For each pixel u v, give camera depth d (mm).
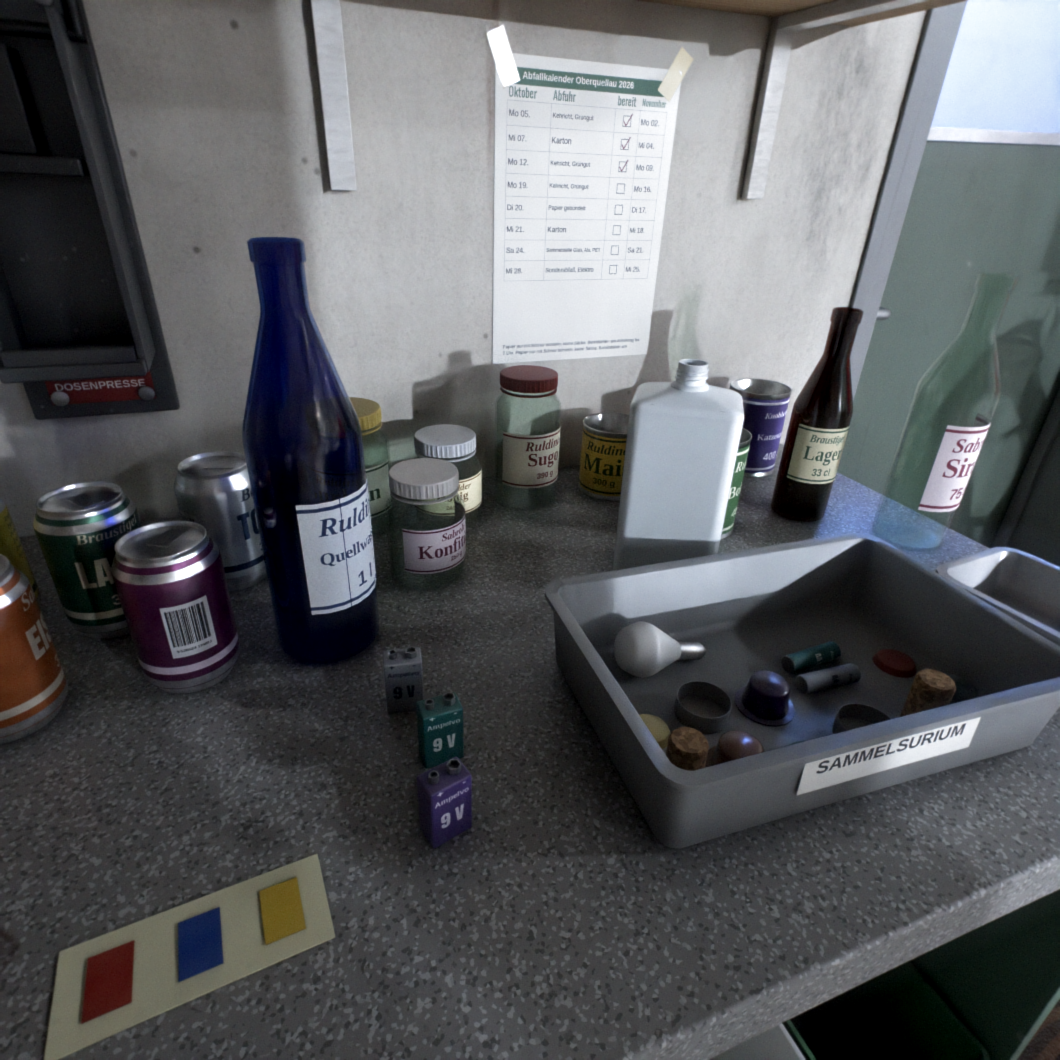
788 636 564
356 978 322
